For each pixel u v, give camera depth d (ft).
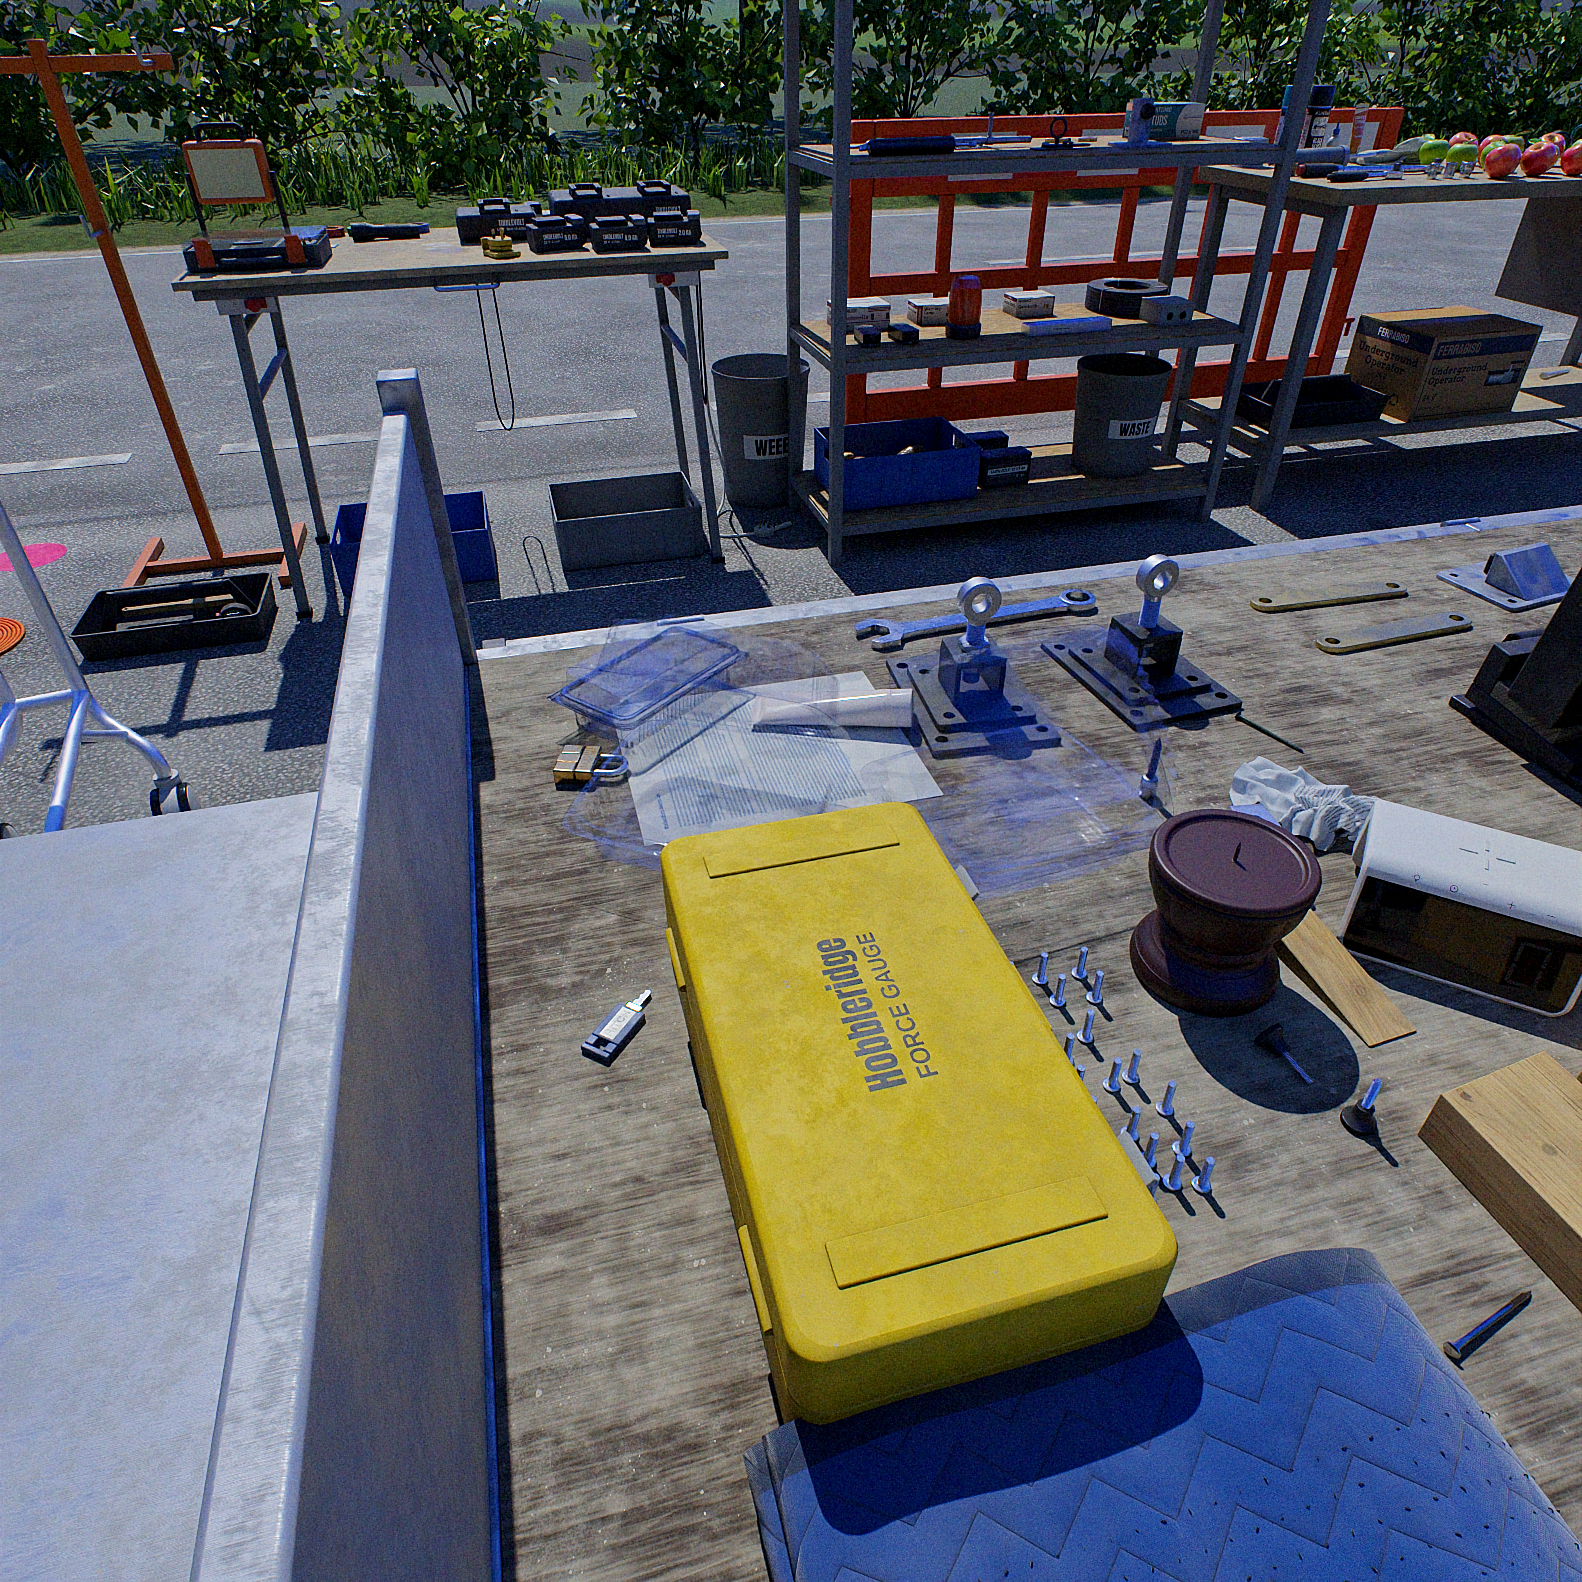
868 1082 1.956
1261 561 4.798
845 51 7.228
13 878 2.325
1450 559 4.803
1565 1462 1.774
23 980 2.071
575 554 9.387
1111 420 9.869
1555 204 10.883
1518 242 11.346
